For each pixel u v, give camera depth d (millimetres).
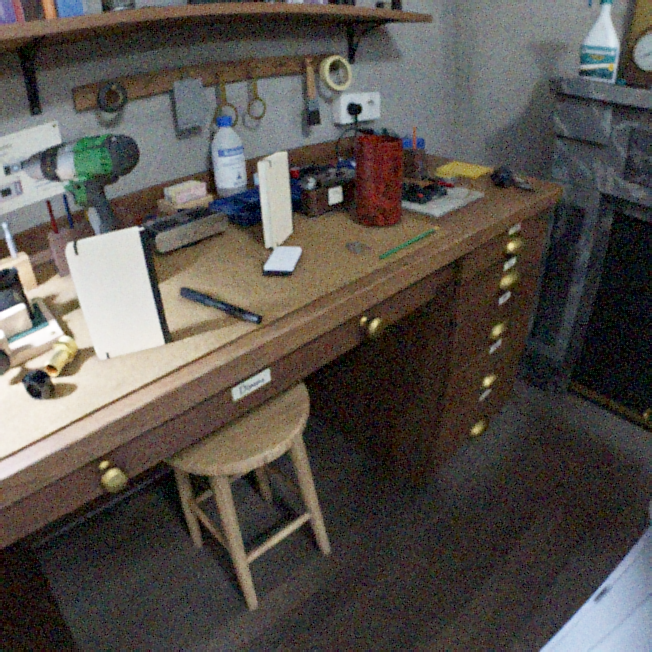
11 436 405
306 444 1434
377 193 775
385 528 1155
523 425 1427
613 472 1204
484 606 925
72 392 464
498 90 1478
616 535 1020
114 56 809
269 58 1040
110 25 626
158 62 879
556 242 1315
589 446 1310
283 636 906
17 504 406
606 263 1259
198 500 1035
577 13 1140
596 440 1326
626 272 1215
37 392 458
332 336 663
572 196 1218
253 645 886
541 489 1201
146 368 497
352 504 1230
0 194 763
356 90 1289
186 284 663
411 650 855
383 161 744
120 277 475
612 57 973
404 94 1433
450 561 1048
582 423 1399
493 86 1485
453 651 839
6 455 383
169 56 889
